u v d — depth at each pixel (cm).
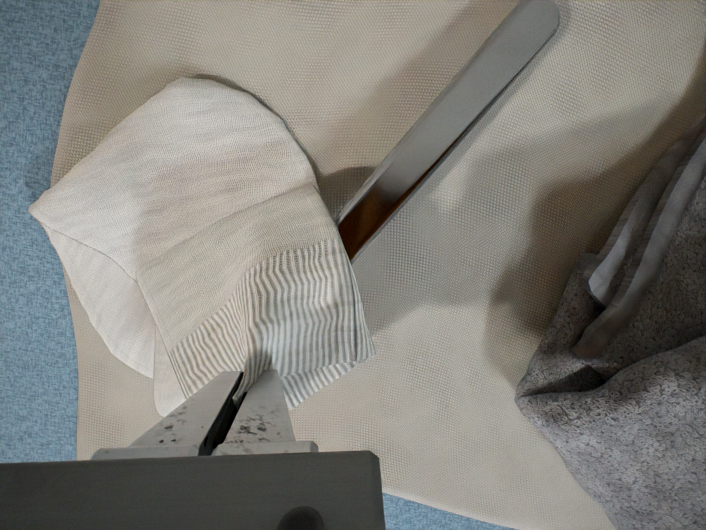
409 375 17.1
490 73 14.2
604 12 15.0
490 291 16.5
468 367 17.0
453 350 16.9
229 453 7.8
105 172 14.6
